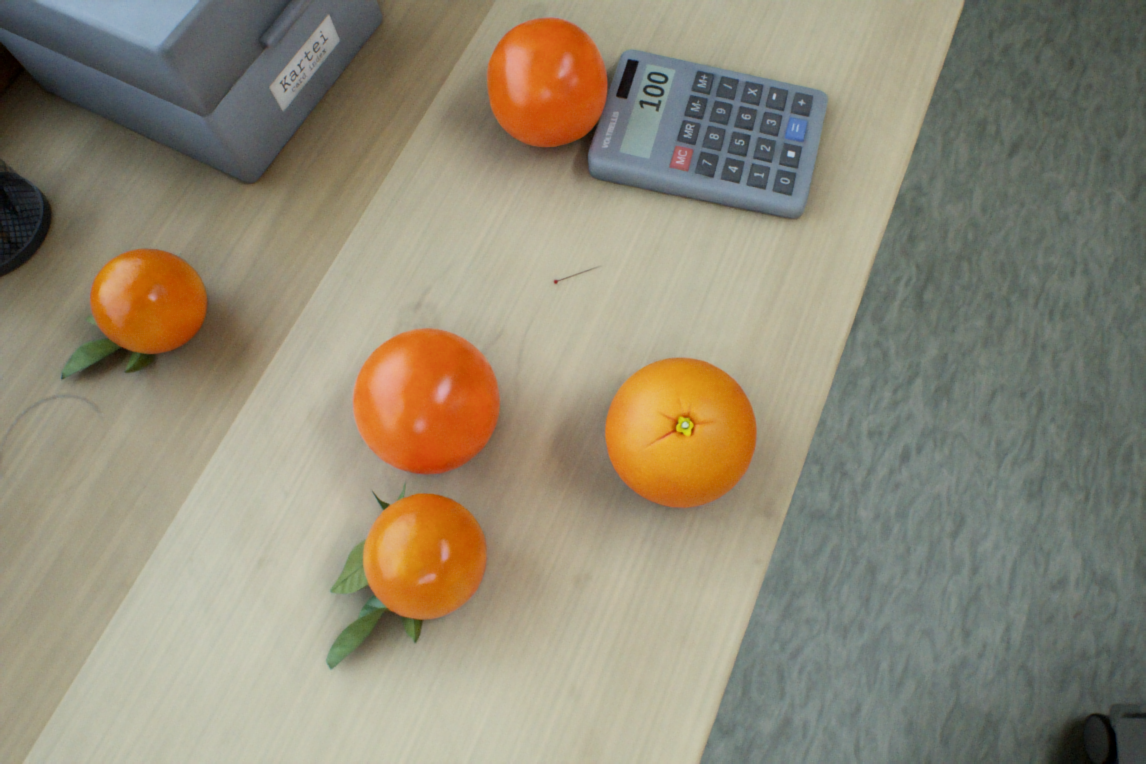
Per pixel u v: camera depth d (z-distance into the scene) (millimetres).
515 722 417
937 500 1342
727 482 405
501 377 492
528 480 466
